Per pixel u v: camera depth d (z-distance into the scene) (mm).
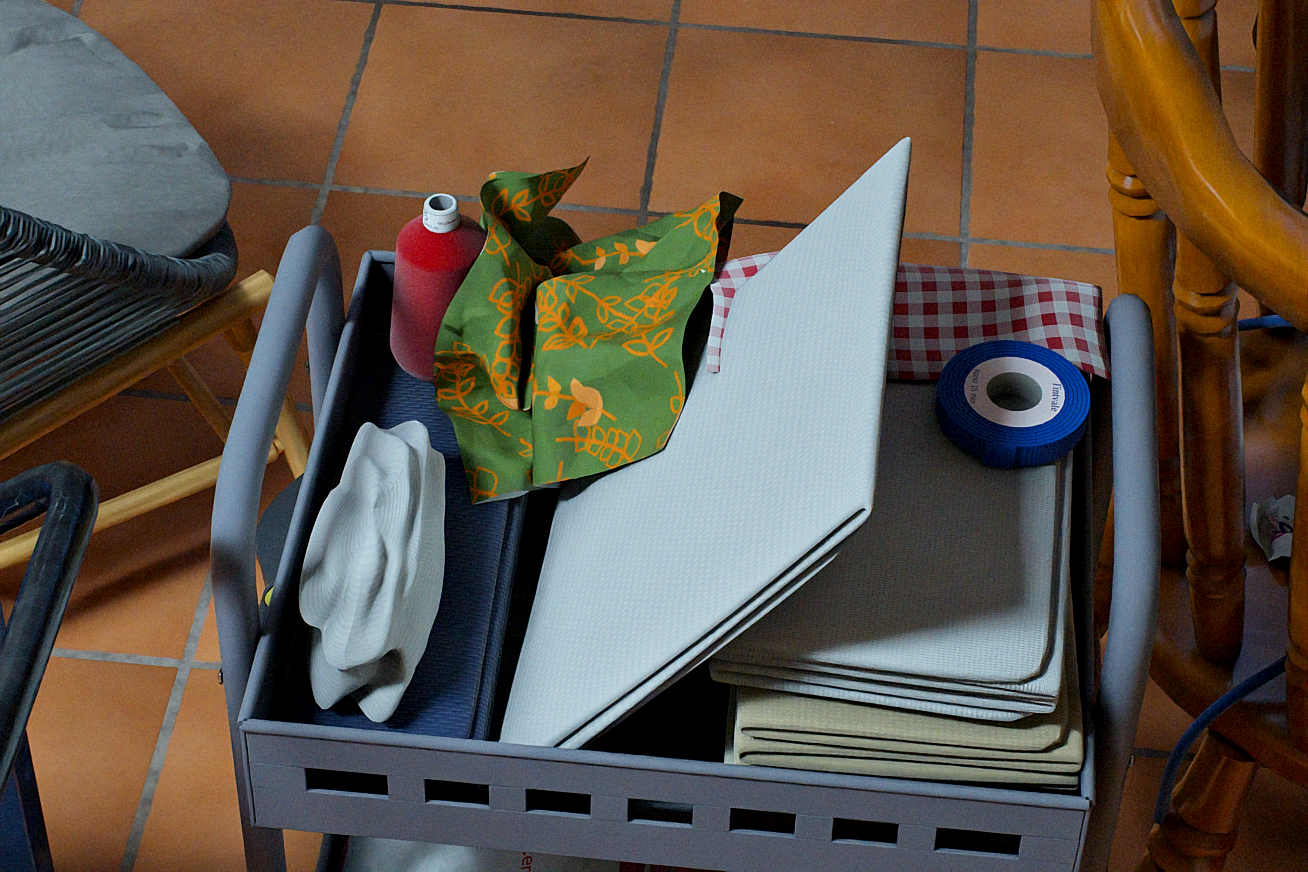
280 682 1448
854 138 2816
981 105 2859
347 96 2847
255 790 1396
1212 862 1780
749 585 1290
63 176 2244
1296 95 1842
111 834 2182
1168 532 1777
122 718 2264
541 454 1510
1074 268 2682
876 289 1347
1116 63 1501
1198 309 1517
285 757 1376
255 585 1382
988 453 1407
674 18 2955
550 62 2894
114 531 2410
